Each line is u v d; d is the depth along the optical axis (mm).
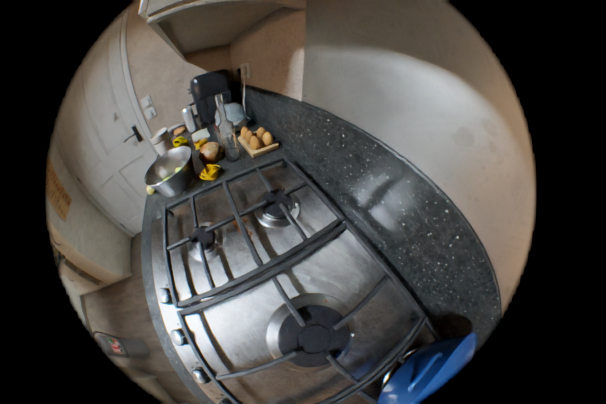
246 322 182
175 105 704
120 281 618
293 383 96
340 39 161
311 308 190
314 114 322
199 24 182
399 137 181
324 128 316
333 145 316
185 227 300
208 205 348
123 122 479
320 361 122
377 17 79
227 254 268
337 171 343
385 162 216
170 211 306
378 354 120
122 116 448
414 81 113
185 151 424
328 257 272
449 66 52
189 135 654
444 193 139
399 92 143
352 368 110
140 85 418
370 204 286
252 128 662
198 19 146
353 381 72
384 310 186
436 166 140
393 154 195
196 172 444
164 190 328
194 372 68
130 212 892
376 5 60
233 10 161
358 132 240
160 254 242
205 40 375
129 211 878
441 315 123
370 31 109
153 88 507
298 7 144
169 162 419
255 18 253
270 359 135
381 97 174
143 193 921
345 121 263
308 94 318
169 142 434
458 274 107
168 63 458
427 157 150
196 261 249
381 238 286
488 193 63
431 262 169
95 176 427
